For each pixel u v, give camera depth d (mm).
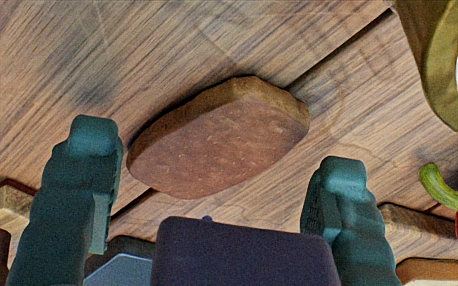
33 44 227
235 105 241
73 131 205
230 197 315
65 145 207
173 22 228
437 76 98
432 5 91
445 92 101
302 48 246
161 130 253
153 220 324
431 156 313
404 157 310
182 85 252
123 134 270
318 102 270
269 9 230
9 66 233
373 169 314
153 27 229
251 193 315
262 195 318
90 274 338
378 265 179
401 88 271
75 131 204
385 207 336
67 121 260
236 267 106
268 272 106
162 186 276
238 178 276
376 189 329
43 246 153
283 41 242
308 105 271
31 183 289
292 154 295
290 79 258
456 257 372
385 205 337
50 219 167
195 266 104
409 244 346
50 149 272
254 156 265
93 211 181
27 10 215
